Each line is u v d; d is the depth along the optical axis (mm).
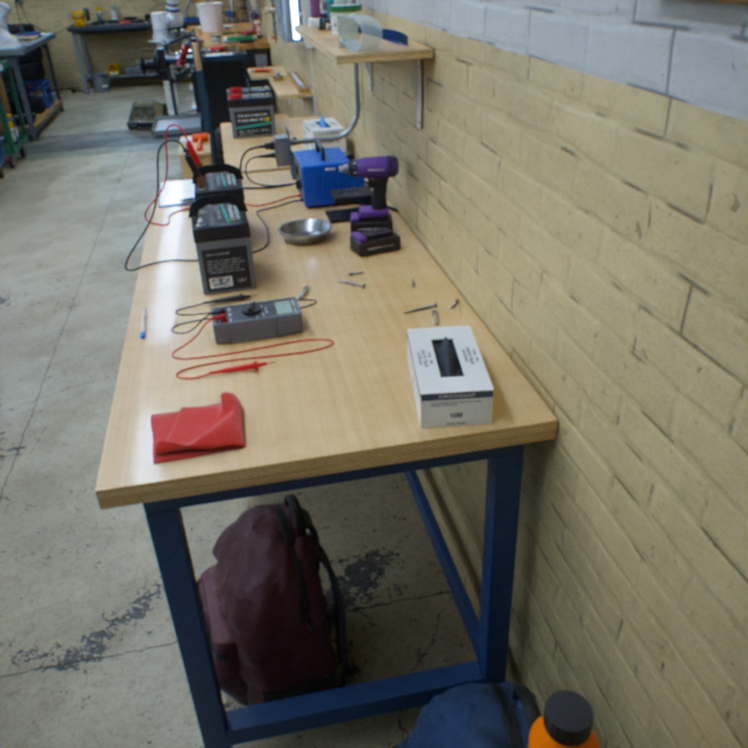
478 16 1344
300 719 1519
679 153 801
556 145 1097
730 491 792
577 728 729
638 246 909
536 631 1485
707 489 833
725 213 739
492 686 1298
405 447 1184
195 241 1662
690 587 896
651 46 825
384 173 1974
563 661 1357
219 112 6589
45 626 1977
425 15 1672
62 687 1808
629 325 956
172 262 1931
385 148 2287
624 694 1120
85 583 2108
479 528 1803
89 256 4471
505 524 1363
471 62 1413
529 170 1209
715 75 726
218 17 7461
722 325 767
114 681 1817
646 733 1064
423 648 1865
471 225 1547
